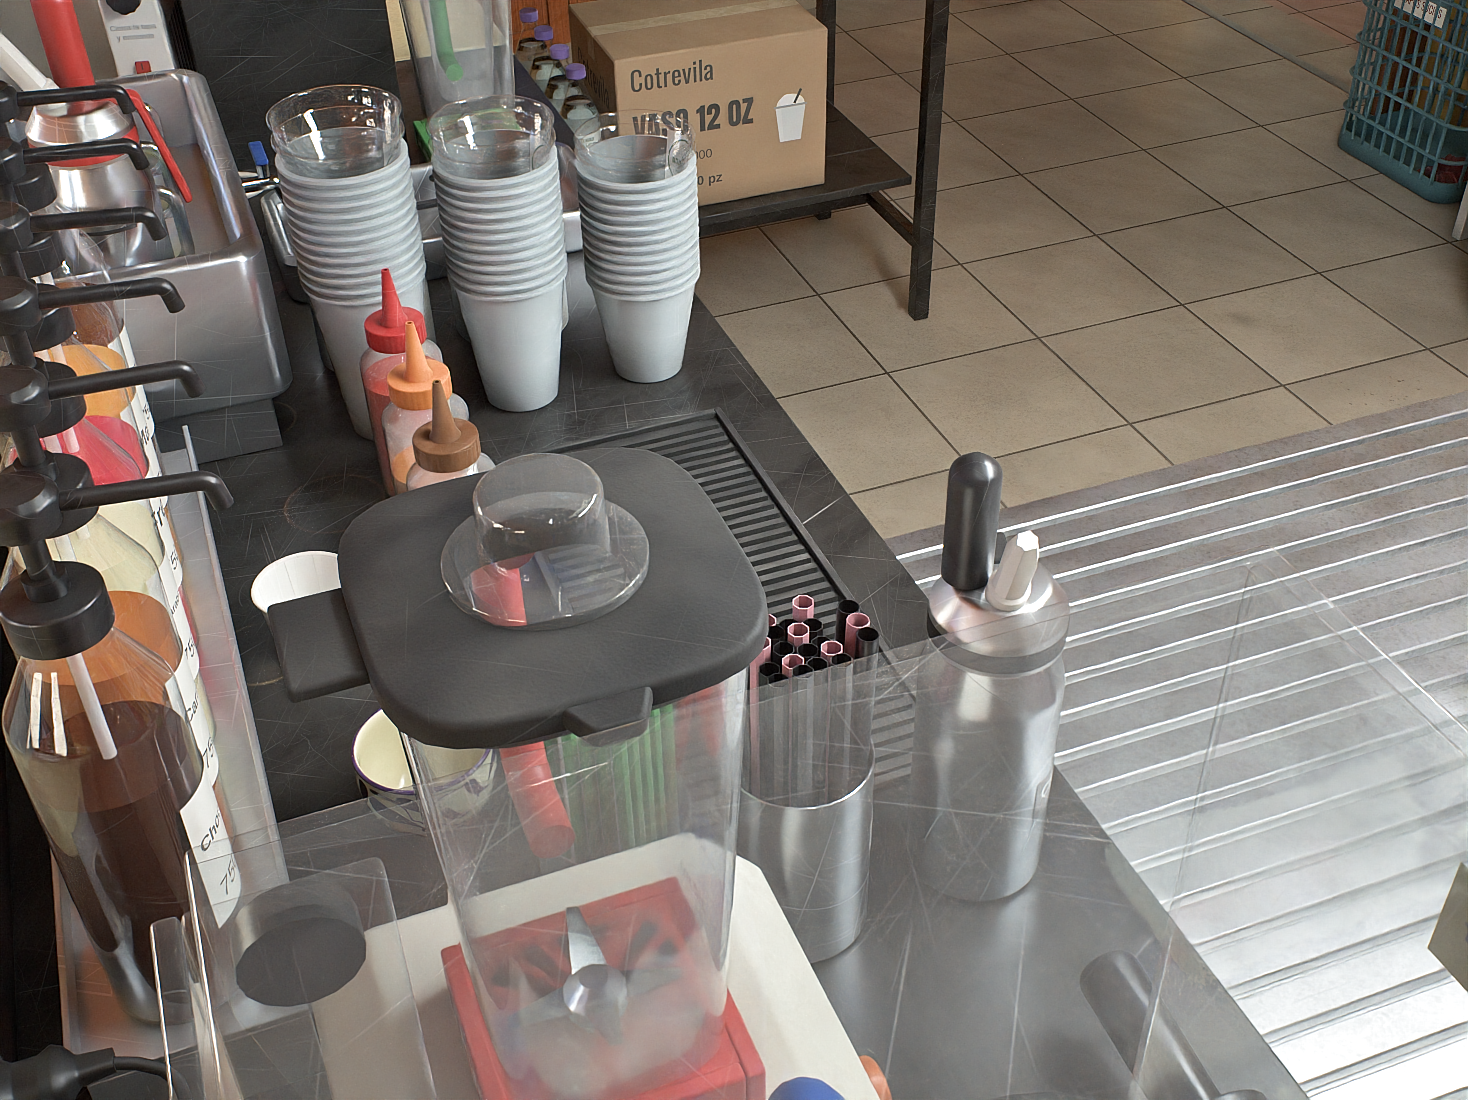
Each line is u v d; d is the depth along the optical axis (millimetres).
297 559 1141
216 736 987
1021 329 3199
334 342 1268
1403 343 3125
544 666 472
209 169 1384
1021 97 4095
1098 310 3250
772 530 1213
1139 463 2831
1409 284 3304
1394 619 1349
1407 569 1395
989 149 3858
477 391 1391
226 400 1267
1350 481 1497
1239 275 3350
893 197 3669
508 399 1353
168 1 1697
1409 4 3486
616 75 2780
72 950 859
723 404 1367
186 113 1504
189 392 760
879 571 1186
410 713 461
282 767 1041
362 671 480
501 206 1226
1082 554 1420
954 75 4217
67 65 1147
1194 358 3099
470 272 1270
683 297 1345
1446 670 1294
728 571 507
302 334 1472
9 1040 916
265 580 1127
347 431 1346
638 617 487
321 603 505
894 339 3179
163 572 897
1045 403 2987
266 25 1670
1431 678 1287
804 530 1211
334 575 1148
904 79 4204
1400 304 3242
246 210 1264
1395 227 3499
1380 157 3692
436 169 1233
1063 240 3488
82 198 1164
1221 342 3143
